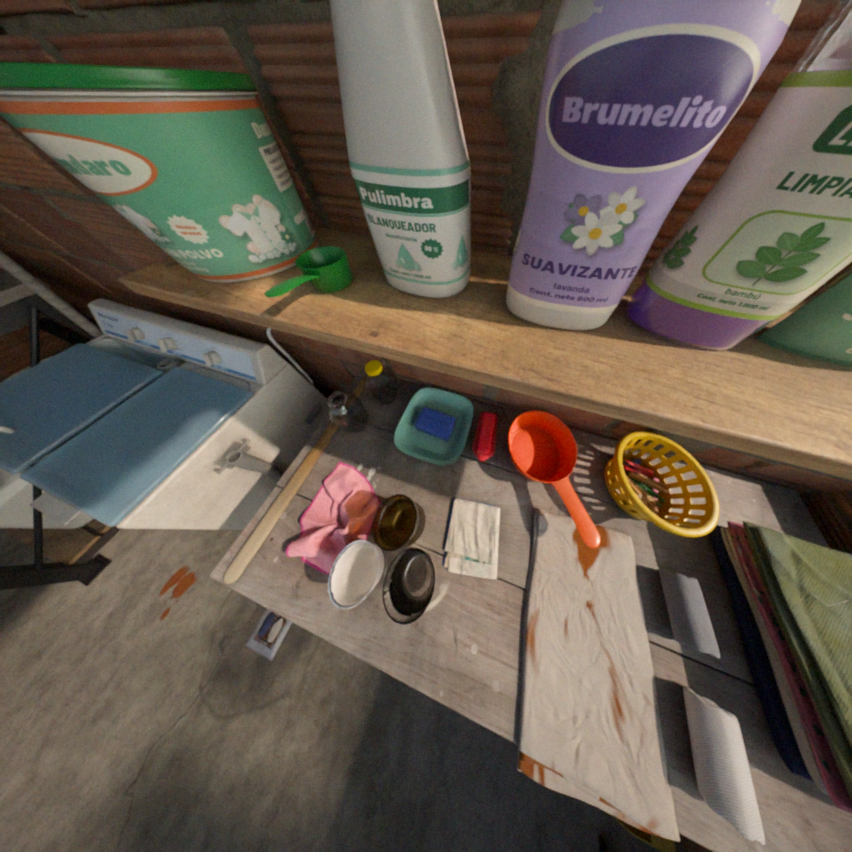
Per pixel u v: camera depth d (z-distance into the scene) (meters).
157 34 0.244
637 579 0.425
